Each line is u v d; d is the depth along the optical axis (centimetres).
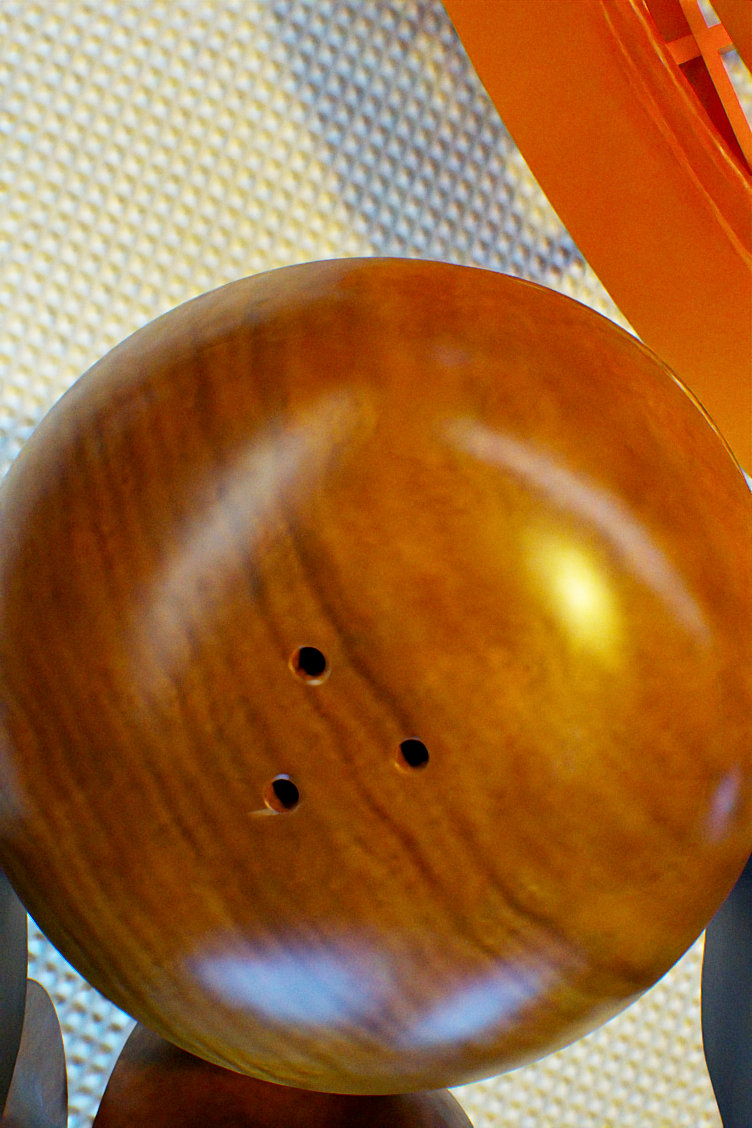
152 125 22.8
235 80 23.1
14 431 22.3
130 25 22.7
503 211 24.2
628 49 19.7
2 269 22.2
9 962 15.1
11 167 22.3
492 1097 24.3
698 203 19.9
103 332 22.6
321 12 23.3
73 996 22.6
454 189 24.0
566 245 24.5
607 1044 24.7
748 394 20.8
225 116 23.1
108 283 22.6
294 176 23.3
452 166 23.9
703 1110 25.2
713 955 15.8
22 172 22.3
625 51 19.7
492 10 20.5
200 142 23.0
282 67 23.2
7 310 22.3
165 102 22.8
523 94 20.6
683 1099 25.1
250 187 23.2
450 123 23.9
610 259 20.9
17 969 15.6
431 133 23.8
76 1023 22.6
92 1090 22.7
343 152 23.5
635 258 20.7
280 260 23.3
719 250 20.1
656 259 20.6
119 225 22.7
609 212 20.6
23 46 22.3
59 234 22.5
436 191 23.9
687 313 20.7
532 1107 24.4
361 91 23.5
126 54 22.7
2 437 22.3
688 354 21.0
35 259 22.4
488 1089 24.3
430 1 23.8
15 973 15.5
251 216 23.2
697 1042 25.1
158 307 22.8
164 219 22.9
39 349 22.4
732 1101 14.9
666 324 20.9
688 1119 25.1
